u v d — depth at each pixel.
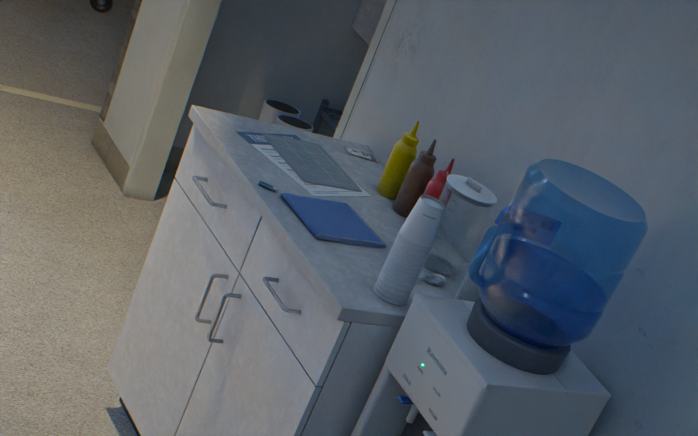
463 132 3.297
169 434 3.326
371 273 2.926
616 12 2.900
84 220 4.508
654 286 2.768
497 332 2.635
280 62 5.122
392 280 2.818
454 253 3.249
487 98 3.231
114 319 4.067
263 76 5.122
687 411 2.680
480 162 3.239
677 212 2.730
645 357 2.777
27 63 5.390
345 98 5.368
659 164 2.776
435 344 2.673
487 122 3.226
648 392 2.765
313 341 2.834
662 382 2.736
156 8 4.670
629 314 2.820
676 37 2.759
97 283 4.200
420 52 3.454
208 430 3.172
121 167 4.829
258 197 3.005
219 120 3.272
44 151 4.804
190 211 3.300
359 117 3.659
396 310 2.825
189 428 3.246
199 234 3.258
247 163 3.126
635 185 2.827
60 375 3.697
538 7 3.102
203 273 3.232
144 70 4.723
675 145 2.744
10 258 4.092
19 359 3.674
